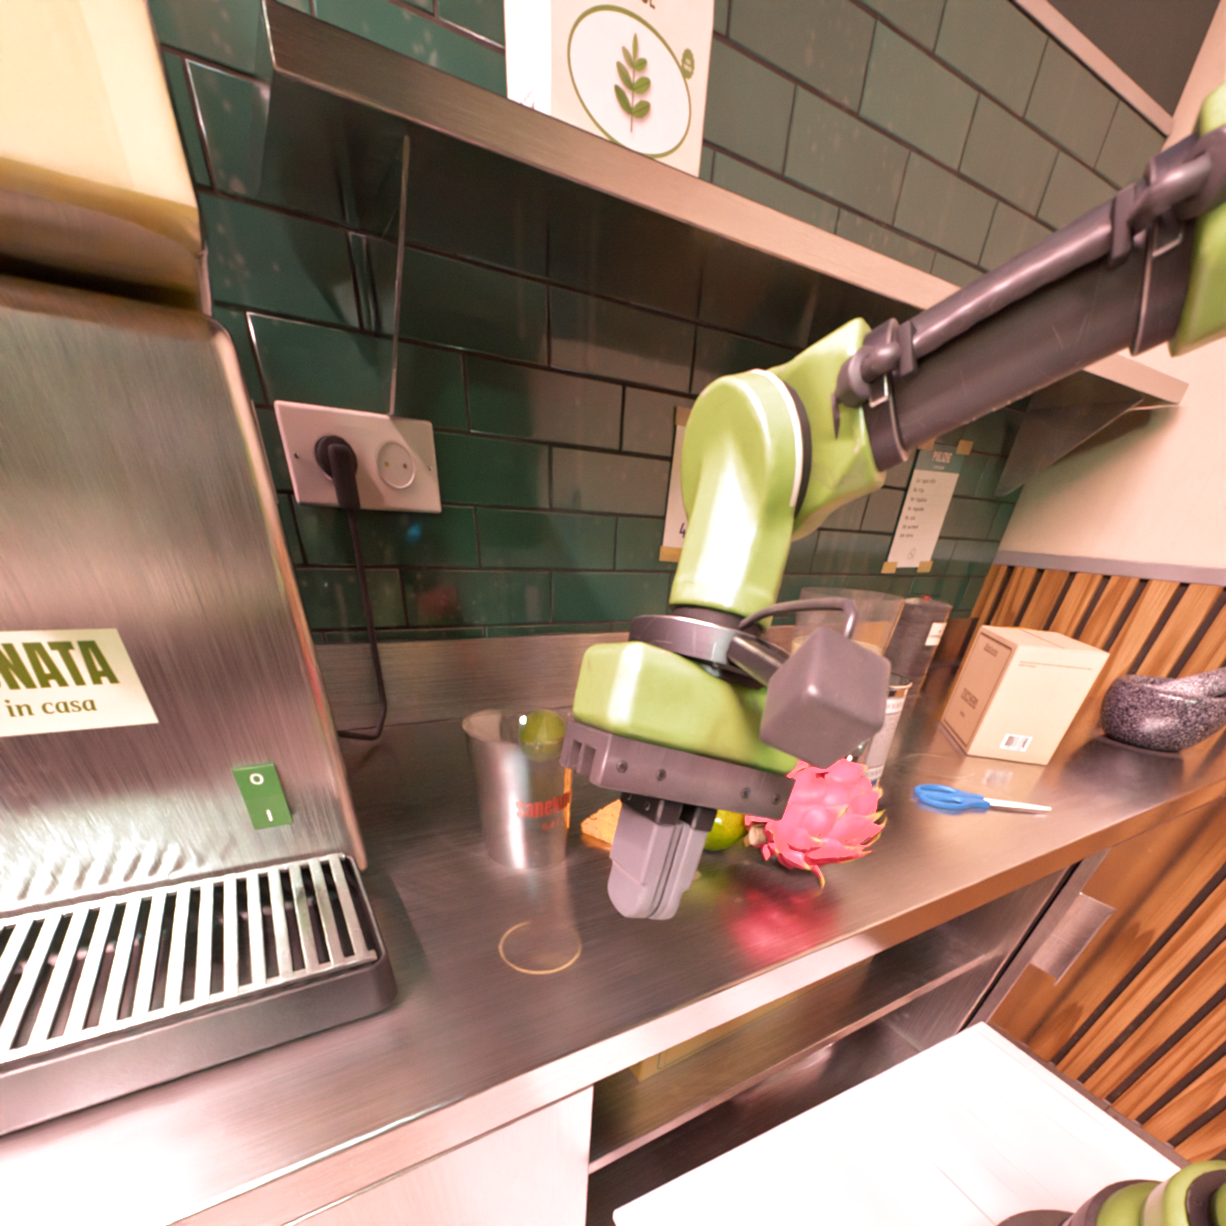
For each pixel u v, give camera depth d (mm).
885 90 617
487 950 355
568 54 387
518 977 336
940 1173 434
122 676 265
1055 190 780
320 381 520
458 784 563
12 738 258
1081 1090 1272
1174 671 969
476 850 457
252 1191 228
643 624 208
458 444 598
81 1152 234
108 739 276
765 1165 432
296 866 347
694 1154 747
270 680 296
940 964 755
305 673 304
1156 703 751
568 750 237
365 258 479
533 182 393
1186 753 793
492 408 596
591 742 213
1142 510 948
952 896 450
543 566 711
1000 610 1164
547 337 588
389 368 500
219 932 342
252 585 271
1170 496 916
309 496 550
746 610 203
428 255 511
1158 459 917
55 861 292
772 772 235
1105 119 761
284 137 362
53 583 238
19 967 306
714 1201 407
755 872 454
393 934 363
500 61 470
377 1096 264
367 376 534
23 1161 230
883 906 423
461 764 607
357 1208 277
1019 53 664
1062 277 137
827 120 606
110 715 271
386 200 405
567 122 404
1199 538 900
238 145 428
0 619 236
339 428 534
